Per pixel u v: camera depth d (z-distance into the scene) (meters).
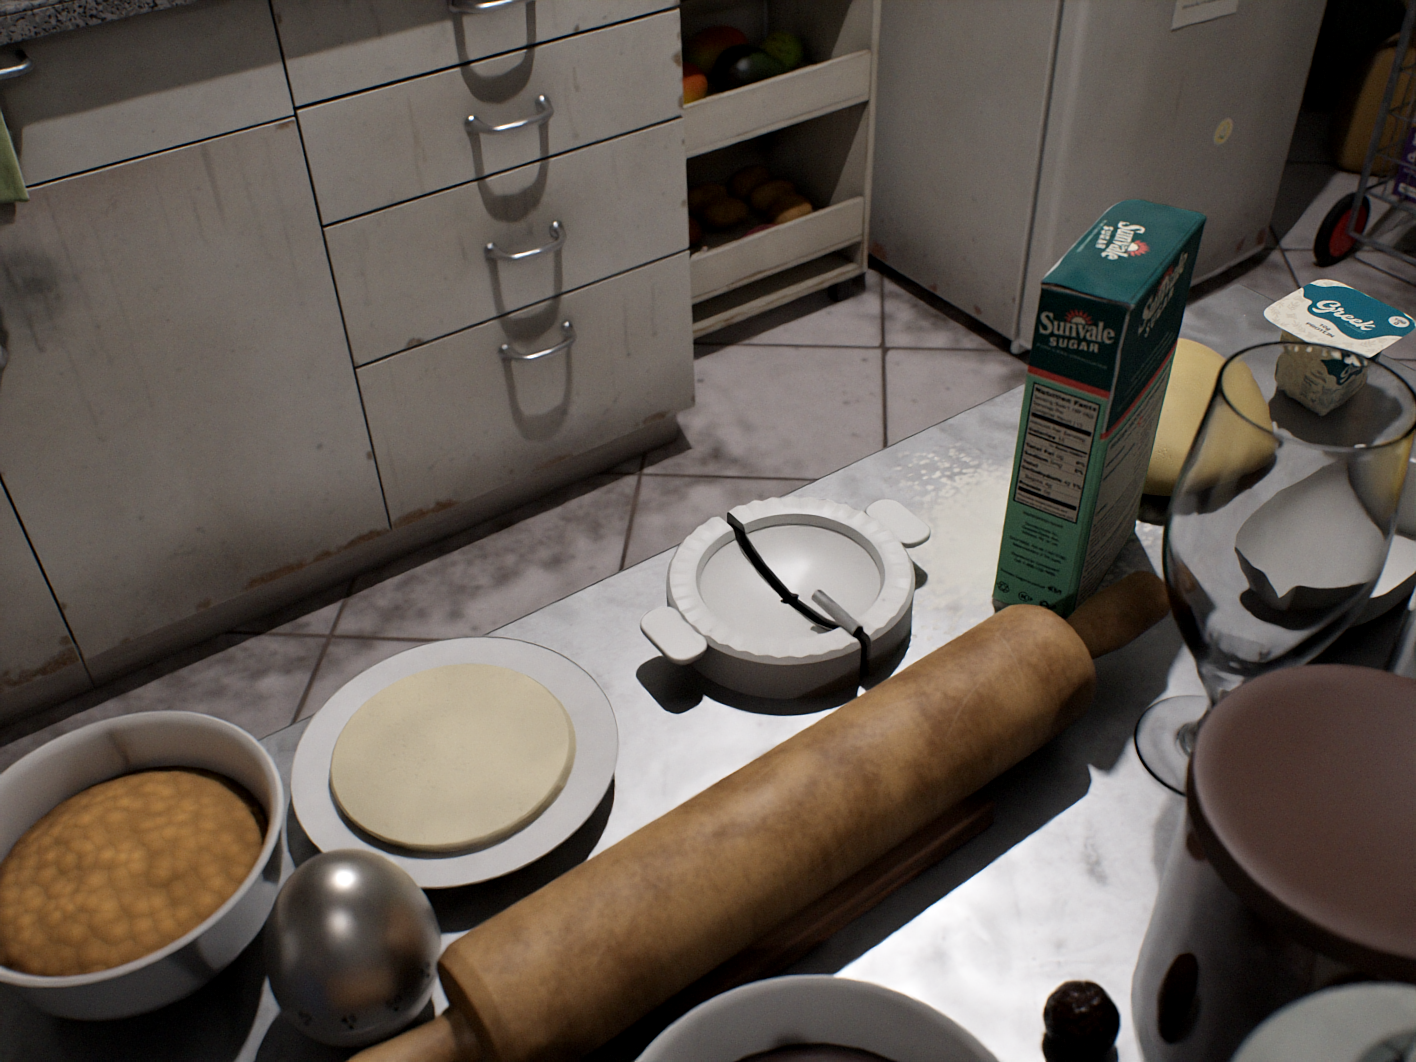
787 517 0.677
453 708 0.588
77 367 1.516
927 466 0.742
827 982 0.457
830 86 2.216
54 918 0.482
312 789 0.561
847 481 0.734
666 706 0.613
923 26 2.222
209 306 1.568
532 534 2.043
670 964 0.464
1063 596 0.631
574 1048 0.450
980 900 0.531
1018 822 0.559
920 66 2.264
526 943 0.451
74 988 0.450
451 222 1.693
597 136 1.751
